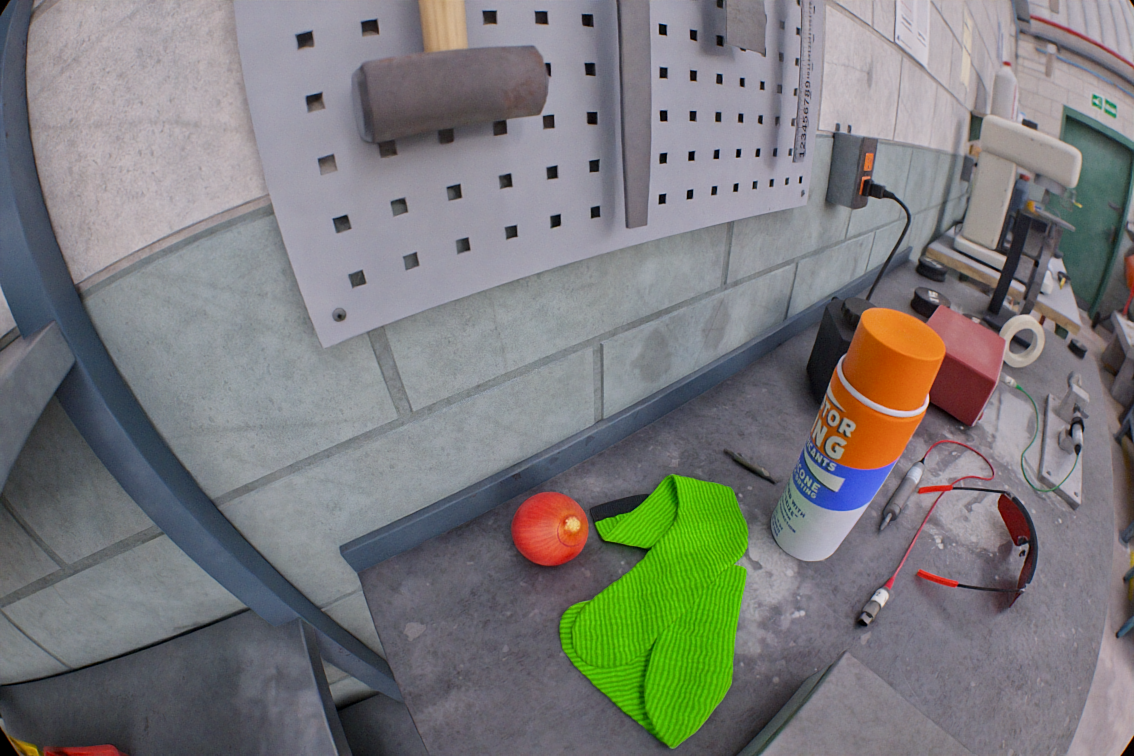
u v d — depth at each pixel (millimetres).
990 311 717
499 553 396
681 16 266
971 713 181
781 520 367
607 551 393
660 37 268
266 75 154
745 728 240
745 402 556
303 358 263
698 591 332
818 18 342
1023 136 705
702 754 228
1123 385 1293
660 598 334
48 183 100
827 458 293
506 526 422
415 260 280
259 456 271
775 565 358
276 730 221
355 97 163
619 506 429
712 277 482
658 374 512
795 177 457
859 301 480
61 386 128
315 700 252
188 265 187
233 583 258
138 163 139
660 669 280
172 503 203
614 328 433
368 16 166
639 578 360
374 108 159
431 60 163
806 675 265
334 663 379
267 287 226
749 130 373
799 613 314
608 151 301
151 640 253
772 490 433
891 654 258
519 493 453
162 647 252
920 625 270
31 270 95
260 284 222
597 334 419
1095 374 505
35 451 140
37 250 98
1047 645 189
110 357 171
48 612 156
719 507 414
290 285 235
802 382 582
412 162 229
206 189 175
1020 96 2194
